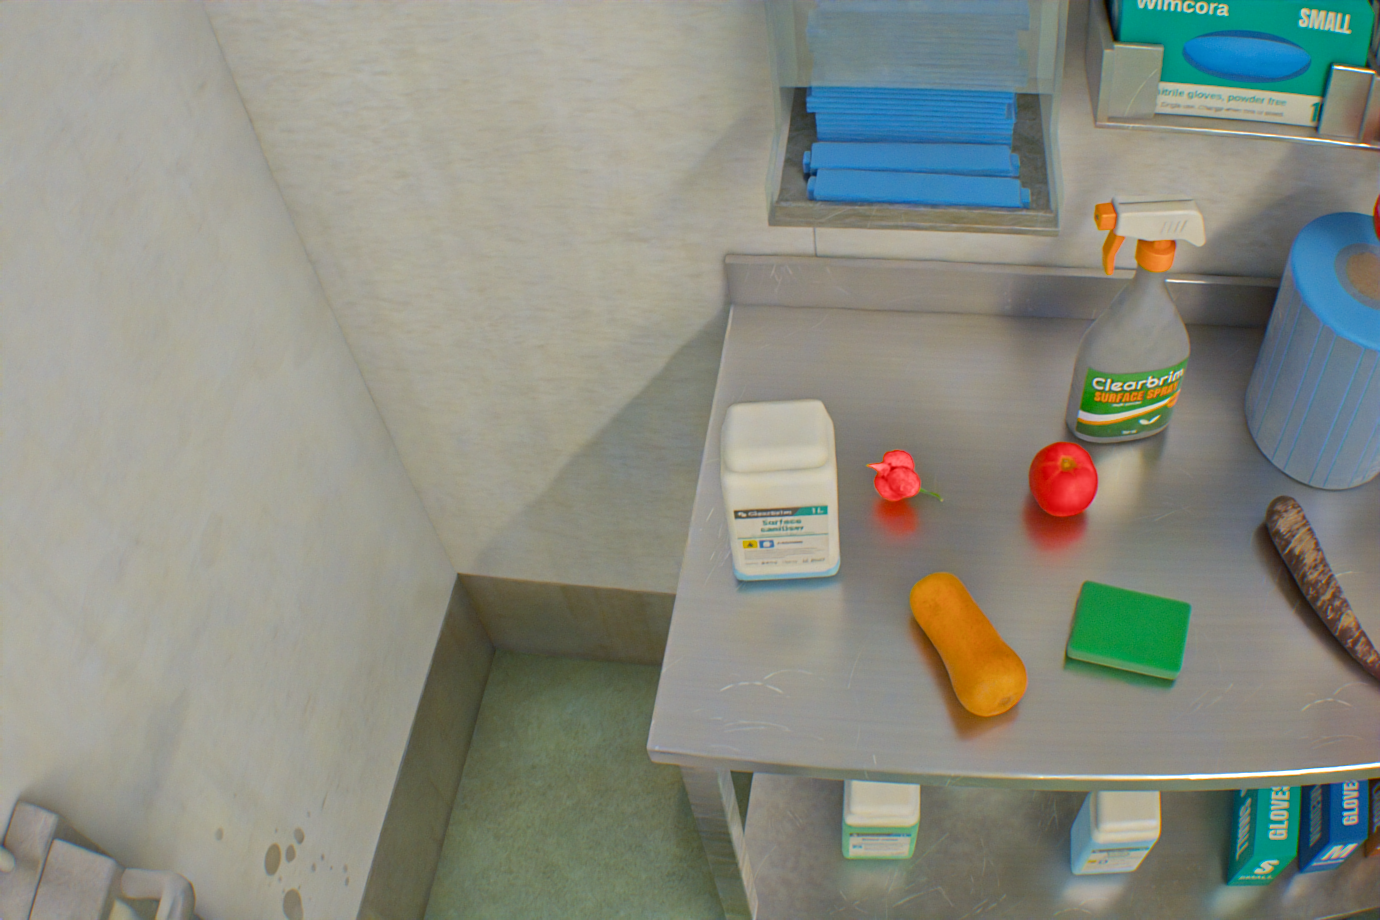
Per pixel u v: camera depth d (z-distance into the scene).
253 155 1.189
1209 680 0.884
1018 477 1.048
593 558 1.701
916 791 1.329
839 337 1.190
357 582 1.471
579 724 1.871
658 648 1.871
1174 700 0.879
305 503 1.335
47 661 0.879
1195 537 0.976
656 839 1.723
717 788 1.027
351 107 1.145
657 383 1.381
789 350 1.187
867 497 1.059
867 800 1.309
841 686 0.940
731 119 1.079
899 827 1.316
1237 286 1.085
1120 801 1.250
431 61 1.087
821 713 0.926
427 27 1.058
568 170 1.161
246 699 1.203
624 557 1.683
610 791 1.786
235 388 1.180
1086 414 1.033
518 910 1.669
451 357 1.413
